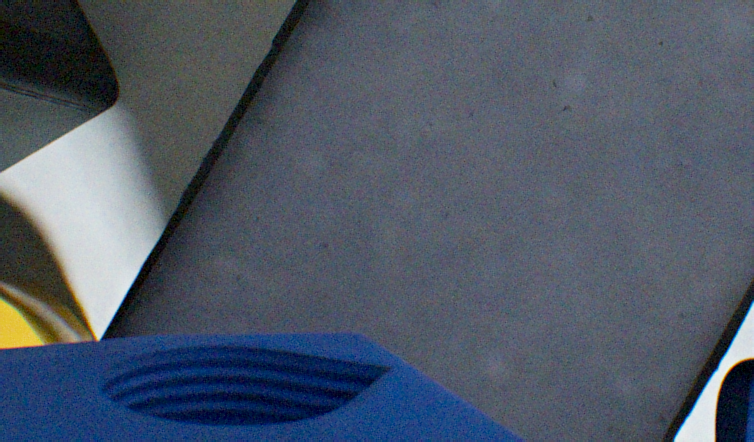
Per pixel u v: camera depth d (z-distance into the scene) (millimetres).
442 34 92
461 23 92
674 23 91
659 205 90
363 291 90
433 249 90
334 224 91
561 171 90
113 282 198
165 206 199
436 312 90
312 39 93
